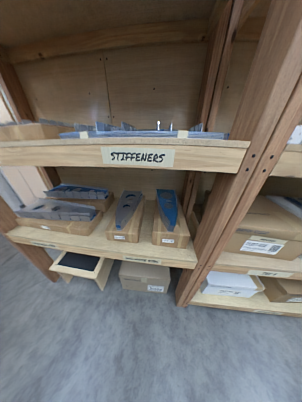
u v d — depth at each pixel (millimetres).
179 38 384
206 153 215
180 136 217
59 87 524
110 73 478
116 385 463
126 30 389
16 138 299
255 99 184
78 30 395
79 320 642
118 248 455
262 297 630
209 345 563
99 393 445
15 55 457
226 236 323
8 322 615
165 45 413
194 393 447
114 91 511
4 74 463
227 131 536
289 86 149
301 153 190
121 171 728
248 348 549
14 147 259
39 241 496
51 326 613
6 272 859
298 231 329
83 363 510
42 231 528
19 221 535
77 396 436
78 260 732
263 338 576
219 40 336
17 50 448
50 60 473
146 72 463
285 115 166
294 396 427
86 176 782
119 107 544
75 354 532
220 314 670
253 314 664
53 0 298
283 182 622
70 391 445
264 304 601
